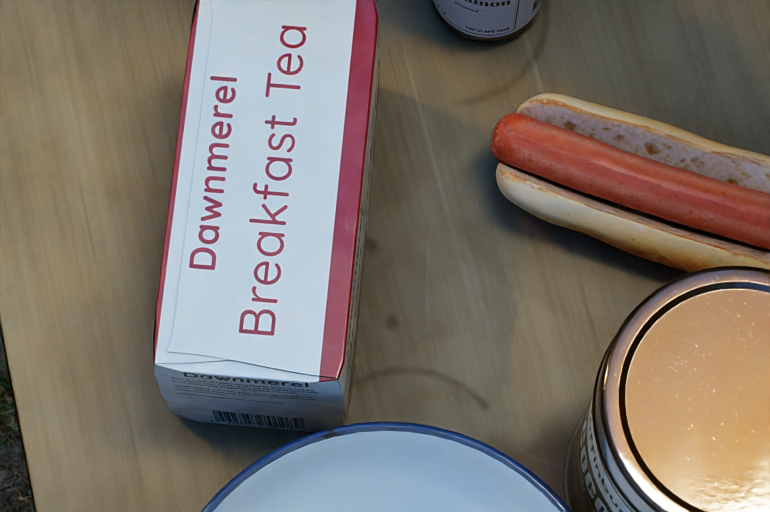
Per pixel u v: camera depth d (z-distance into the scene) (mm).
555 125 707
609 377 573
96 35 744
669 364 575
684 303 581
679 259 693
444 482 668
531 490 639
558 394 703
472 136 732
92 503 690
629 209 708
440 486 670
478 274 716
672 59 742
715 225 689
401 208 724
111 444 697
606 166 690
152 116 734
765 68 741
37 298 713
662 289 581
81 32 744
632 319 578
